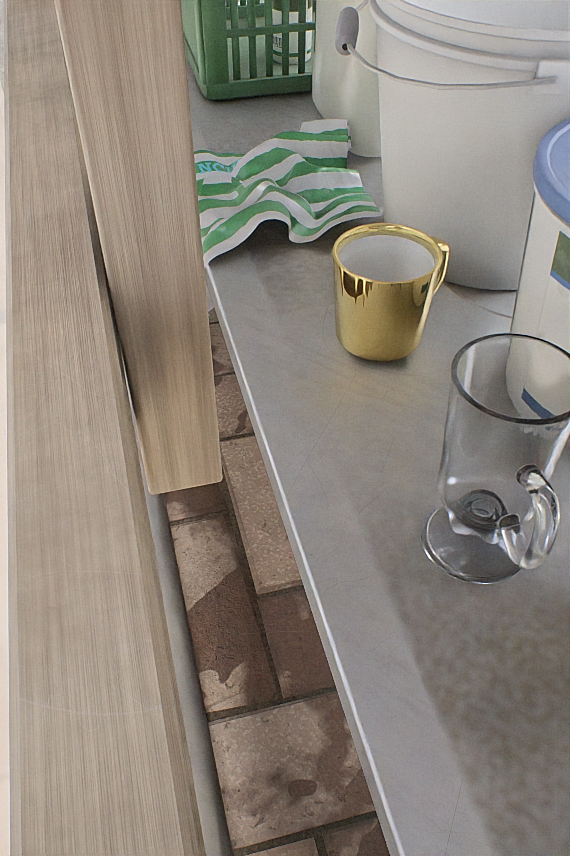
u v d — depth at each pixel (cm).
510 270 72.7
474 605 50.6
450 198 68.7
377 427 62.1
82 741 17.6
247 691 70.0
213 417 36.4
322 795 63.5
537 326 56.7
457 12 78.0
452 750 44.0
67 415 24.9
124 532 21.7
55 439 24.2
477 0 77.8
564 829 41.1
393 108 68.3
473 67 59.3
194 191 28.3
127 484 22.9
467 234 70.6
